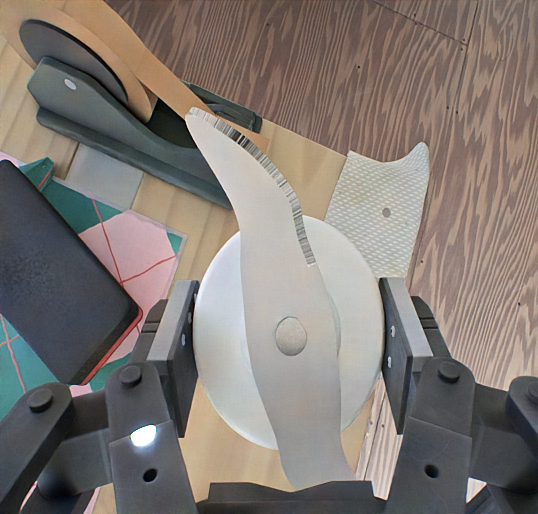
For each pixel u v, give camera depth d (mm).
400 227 397
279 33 1322
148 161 371
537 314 1260
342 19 1351
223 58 1290
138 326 361
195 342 128
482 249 1275
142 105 326
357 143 1289
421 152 422
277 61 1306
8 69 386
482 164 1319
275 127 403
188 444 352
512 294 1262
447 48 1371
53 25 279
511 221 1298
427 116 1326
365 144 1291
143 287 367
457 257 1264
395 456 1158
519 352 1237
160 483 74
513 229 1295
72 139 382
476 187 1305
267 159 120
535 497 101
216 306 127
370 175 401
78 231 369
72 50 292
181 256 375
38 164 367
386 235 396
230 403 128
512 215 1302
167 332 117
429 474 78
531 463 97
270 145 399
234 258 127
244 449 356
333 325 123
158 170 371
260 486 82
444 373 100
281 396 123
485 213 1294
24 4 272
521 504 99
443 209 1283
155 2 1298
